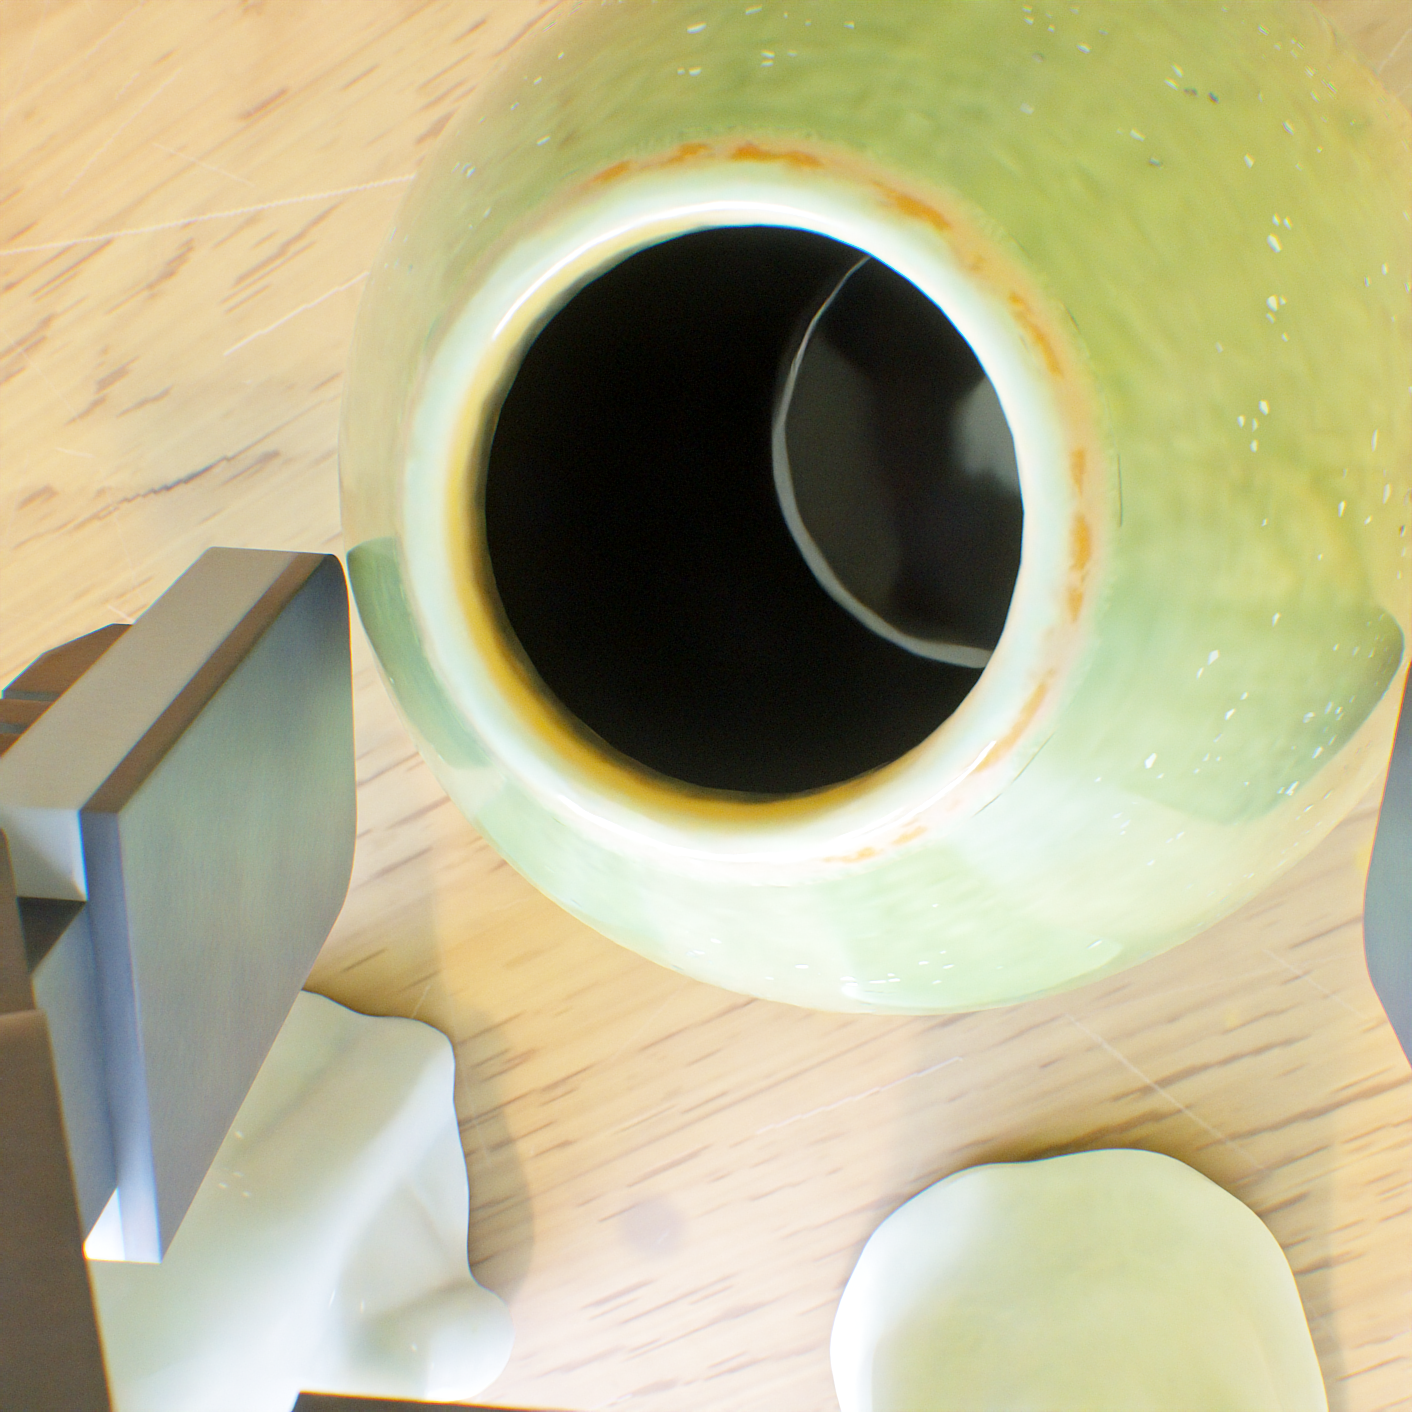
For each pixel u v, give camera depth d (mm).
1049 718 80
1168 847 97
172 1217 87
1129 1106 216
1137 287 82
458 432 82
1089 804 88
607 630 183
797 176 77
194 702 87
